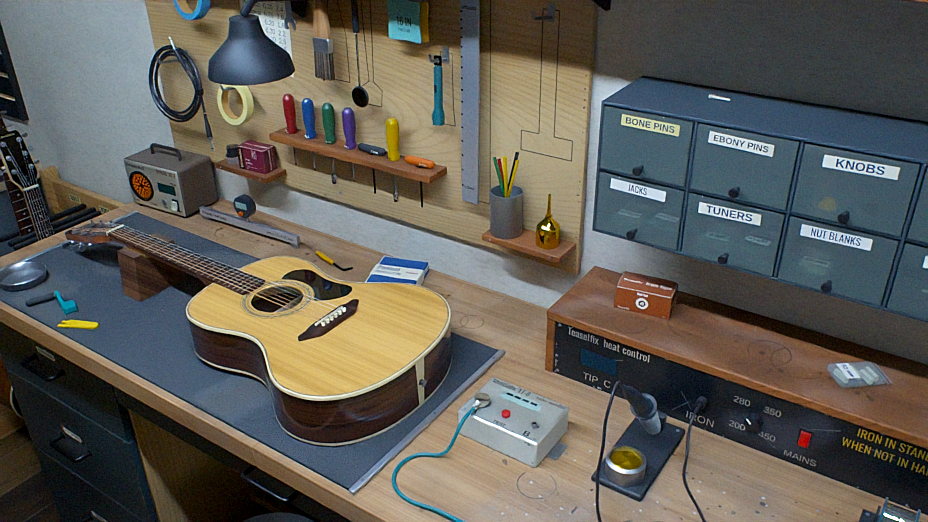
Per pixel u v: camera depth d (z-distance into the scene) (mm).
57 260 1887
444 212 1720
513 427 1286
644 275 1443
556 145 1488
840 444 1214
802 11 1169
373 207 1841
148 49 2106
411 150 1700
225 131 2038
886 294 1111
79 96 2397
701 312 1417
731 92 1263
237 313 1482
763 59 1228
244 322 1456
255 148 1921
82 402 1784
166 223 2047
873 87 1157
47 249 1932
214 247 1930
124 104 2277
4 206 2655
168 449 1828
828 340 1337
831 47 1167
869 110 1173
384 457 1295
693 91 1271
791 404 1233
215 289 1557
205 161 2083
